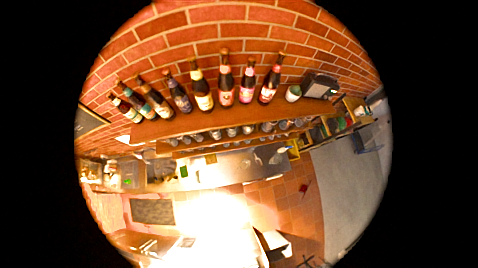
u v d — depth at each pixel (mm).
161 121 509
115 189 1077
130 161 1193
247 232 1542
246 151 1349
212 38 313
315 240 1590
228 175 1248
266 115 534
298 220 1793
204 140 764
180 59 364
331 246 1463
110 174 1077
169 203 1854
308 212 1841
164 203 1845
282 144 1392
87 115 363
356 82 574
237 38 328
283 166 1296
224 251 1094
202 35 293
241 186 2035
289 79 580
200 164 1280
